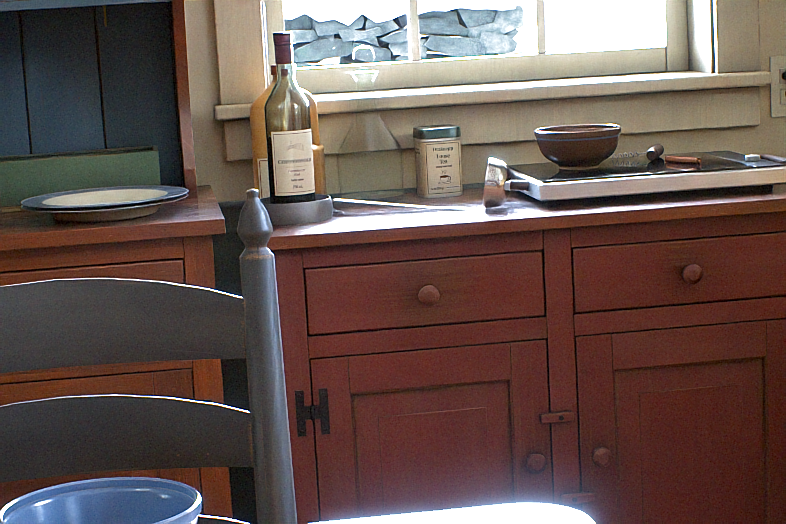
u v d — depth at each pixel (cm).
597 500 283.1
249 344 152.0
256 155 294.5
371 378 274.4
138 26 301.7
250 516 319.2
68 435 153.4
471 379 276.9
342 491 276.4
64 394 263.0
